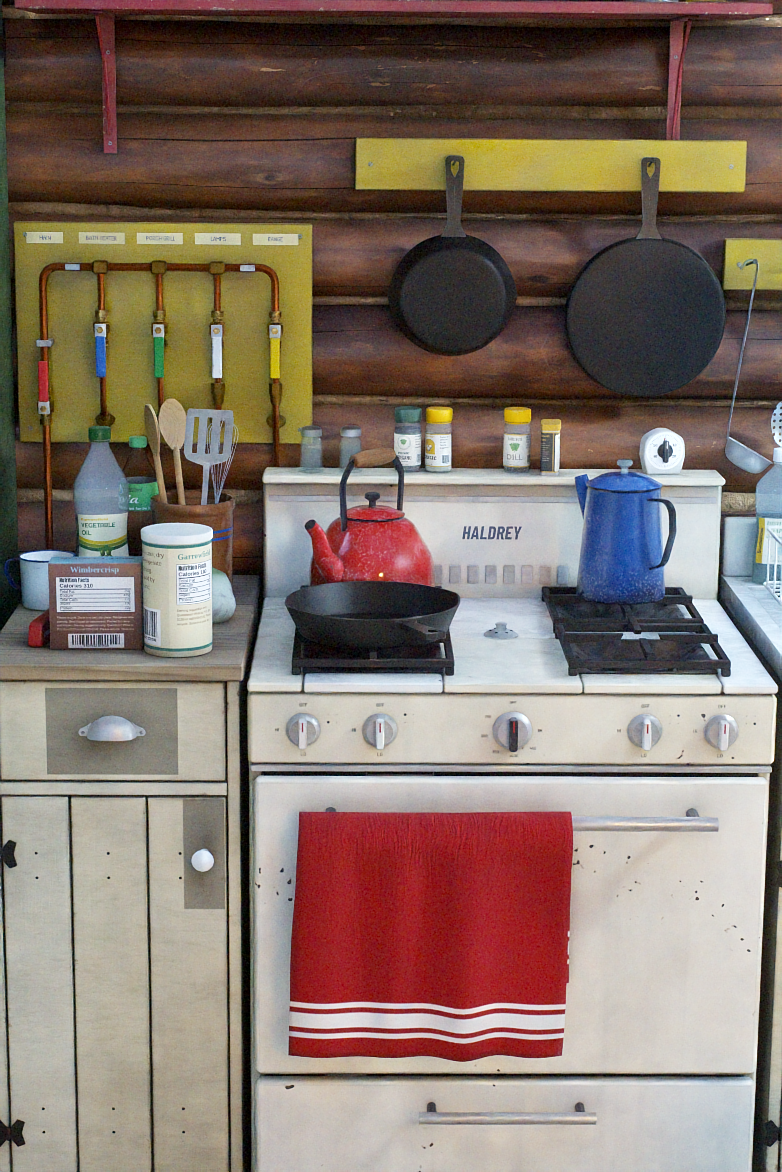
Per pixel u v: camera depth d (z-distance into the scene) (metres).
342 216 3.716
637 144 3.626
